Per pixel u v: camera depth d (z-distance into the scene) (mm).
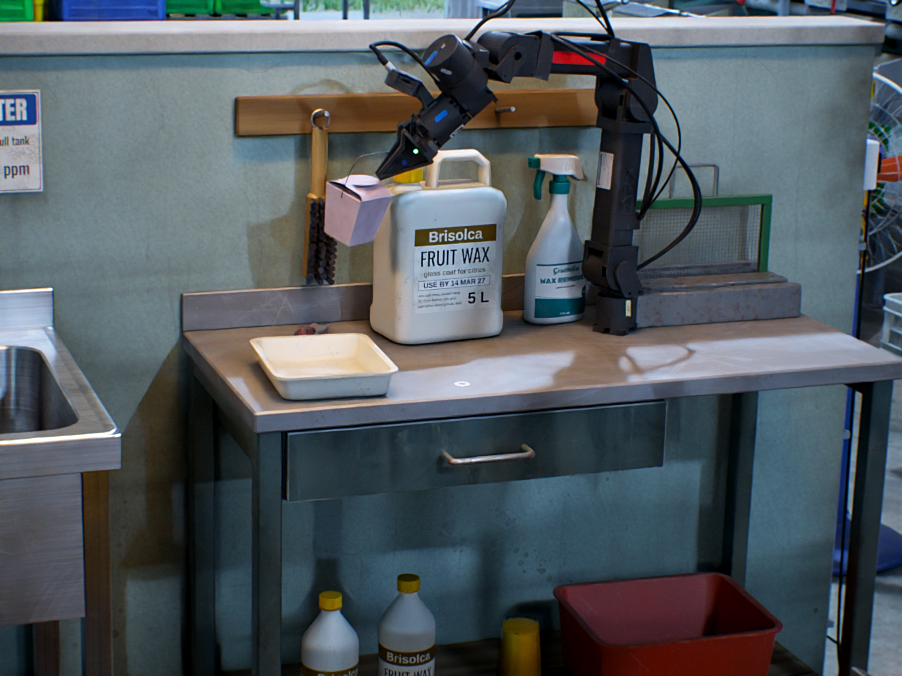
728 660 2971
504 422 2643
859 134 3250
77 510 2353
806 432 3364
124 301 2870
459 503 3156
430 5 18870
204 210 2878
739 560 3331
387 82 2676
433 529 3151
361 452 2577
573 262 2991
